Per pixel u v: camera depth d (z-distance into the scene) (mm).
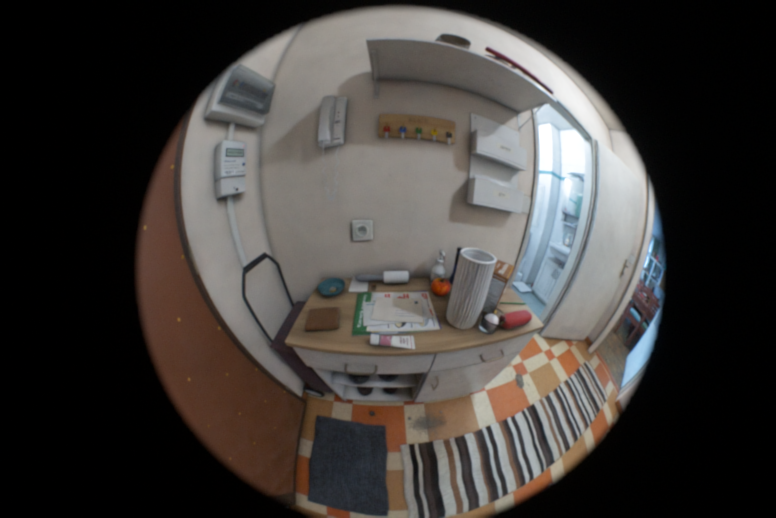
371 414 654
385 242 623
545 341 1032
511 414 551
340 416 628
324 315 451
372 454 423
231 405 154
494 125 377
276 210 513
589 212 535
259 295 509
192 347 108
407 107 363
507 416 548
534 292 1739
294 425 424
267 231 551
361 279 634
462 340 403
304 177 467
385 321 463
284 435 308
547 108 525
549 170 1172
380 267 677
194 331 135
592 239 564
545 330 1051
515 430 427
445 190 532
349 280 671
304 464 247
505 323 410
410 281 680
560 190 1228
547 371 746
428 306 531
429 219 586
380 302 538
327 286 605
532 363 870
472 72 179
